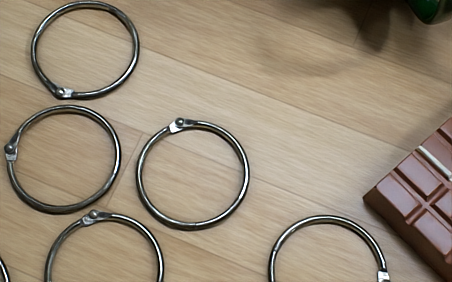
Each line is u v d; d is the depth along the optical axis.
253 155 0.441
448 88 0.454
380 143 0.443
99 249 0.423
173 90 0.454
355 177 0.437
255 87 0.454
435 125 0.447
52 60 0.459
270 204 0.432
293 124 0.447
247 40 0.464
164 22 0.468
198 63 0.459
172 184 0.435
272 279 0.415
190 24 0.467
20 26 0.466
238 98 0.452
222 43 0.463
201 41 0.464
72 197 0.433
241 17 0.469
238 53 0.461
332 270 0.420
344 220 0.425
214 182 0.436
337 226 0.428
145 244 0.424
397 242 0.425
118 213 0.430
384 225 0.428
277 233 0.427
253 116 0.448
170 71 0.457
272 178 0.437
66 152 0.441
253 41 0.464
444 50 0.462
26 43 0.463
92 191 0.434
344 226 0.428
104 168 0.438
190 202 0.432
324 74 0.457
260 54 0.461
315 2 0.472
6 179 0.436
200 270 0.420
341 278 0.419
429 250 0.411
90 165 0.439
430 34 0.466
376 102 0.451
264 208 0.431
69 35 0.465
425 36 0.465
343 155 0.441
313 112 0.449
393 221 0.421
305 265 0.421
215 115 0.449
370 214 0.430
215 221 0.425
